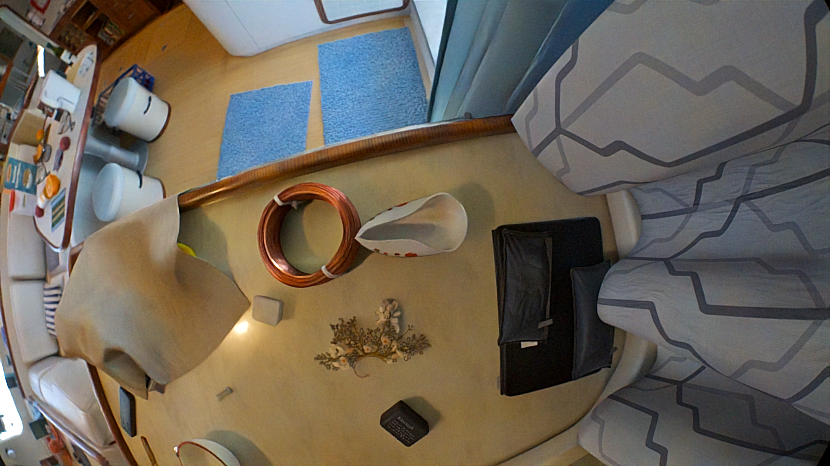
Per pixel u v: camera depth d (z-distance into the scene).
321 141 1.302
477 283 0.341
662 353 0.244
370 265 0.343
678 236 0.208
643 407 0.191
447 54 0.452
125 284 0.332
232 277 0.340
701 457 0.081
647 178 0.166
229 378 0.326
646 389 0.221
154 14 1.394
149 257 0.326
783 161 0.067
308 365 0.330
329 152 0.330
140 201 1.066
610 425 0.204
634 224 0.300
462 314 0.338
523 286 0.302
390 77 1.317
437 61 0.488
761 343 0.062
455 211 0.317
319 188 0.311
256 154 1.281
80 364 0.553
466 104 0.392
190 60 1.367
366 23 1.372
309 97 1.308
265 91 1.311
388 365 0.331
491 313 0.338
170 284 0.297
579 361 0.296
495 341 0.334
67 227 0.549
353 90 1.320
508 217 0.349
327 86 1.312
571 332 0.320
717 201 0.155
